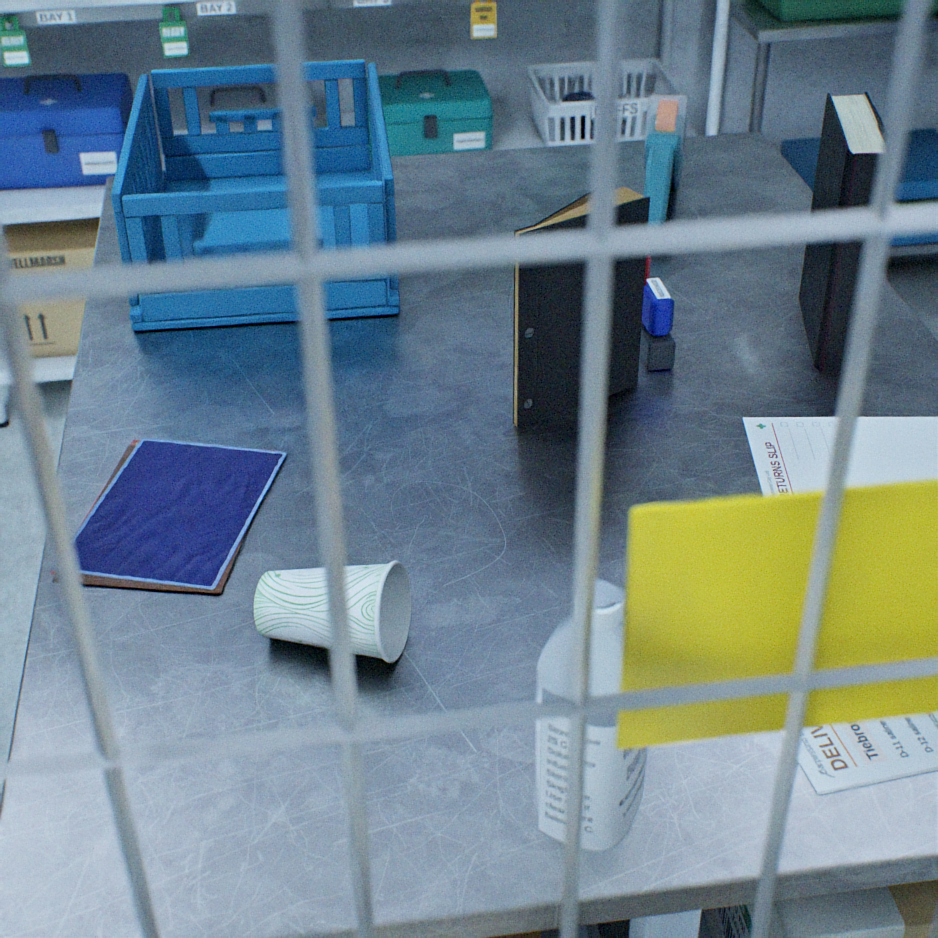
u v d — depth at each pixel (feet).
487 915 3.003
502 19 10.532
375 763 3.350
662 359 4.783
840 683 1.732
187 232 5.678
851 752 3.352
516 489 4.257
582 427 1.470
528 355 4.397
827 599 1.721
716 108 9.629
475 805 3.239
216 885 3.064
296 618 3.576
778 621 1.731
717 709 1.806
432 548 4.026
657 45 10.816
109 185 6.173
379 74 10.642
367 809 3.234
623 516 4.137
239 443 4.485
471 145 9.893
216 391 4.746
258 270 1.305
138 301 5.075
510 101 10.909
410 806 3.240
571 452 4.415
